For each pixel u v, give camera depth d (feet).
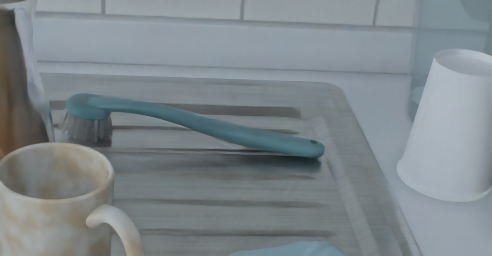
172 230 2.403
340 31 3.359
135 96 3.077
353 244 2.431
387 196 2.618
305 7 3.358
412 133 2.709
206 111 3.054
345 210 2.581
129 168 2.687
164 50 3.317
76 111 2.735
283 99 3.156
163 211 2.496
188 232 2.406
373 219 2.511
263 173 2.710
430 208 2.605
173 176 2.663
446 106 2.576
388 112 3.154
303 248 2.203
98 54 3.296
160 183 2.626
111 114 2.989
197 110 3.051
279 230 2.444
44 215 1.911
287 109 3.099
